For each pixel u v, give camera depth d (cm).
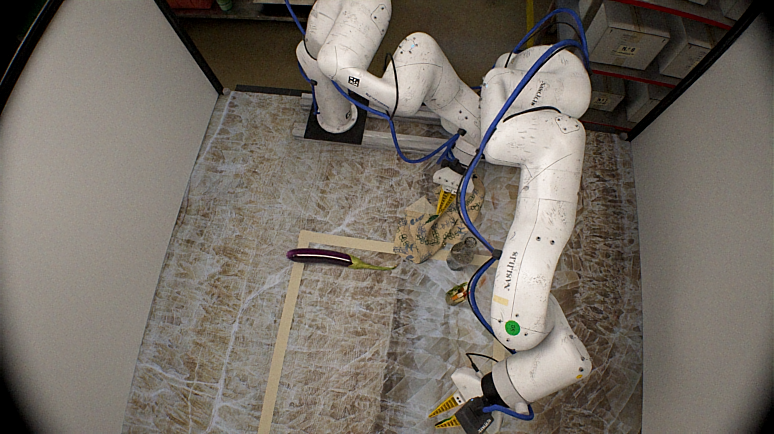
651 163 102.5
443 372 94.5
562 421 90.0
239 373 94.9
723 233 72.1
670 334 84.9
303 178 112.4
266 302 100.7
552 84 56.0
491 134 51.0
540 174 50.2
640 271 101.8
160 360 95.8
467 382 58.5
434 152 77.5
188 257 105.0
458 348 96.3
